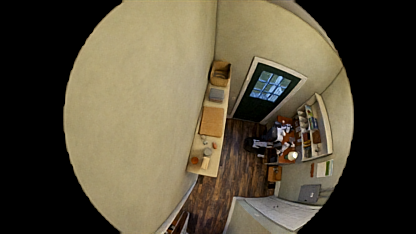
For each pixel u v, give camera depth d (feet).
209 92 4.333
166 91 1.110
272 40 3.119
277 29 2.547
